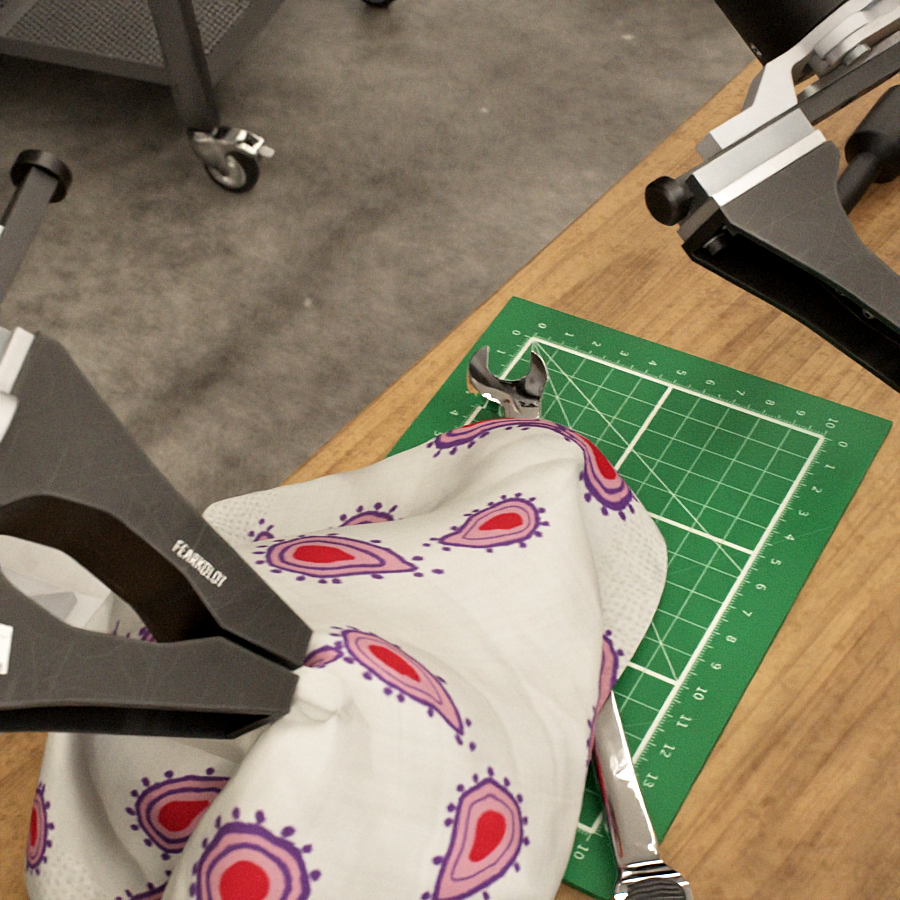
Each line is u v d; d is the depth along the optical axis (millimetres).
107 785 430
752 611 454
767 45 464
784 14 453
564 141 1966
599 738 421
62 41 1976
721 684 439
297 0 2231
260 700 333
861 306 432
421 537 425
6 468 319
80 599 957
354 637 362
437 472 472
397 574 413
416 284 1824
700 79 2019
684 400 509
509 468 445
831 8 446
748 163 436
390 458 486
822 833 411
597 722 424
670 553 470
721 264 449
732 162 435
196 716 349
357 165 1977
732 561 466
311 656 358
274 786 338
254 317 1816
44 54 1956
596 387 517
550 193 1904
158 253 1906
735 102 611
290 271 1861
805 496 479
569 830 385
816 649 447
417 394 527
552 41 2105
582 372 522
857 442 490
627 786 413
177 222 1940
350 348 1767
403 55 2119
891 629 449
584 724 397
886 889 399
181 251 1904
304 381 1741
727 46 2059
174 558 333
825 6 446
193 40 1813
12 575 967
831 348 522
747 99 457
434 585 411
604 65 2059
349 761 344
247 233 1914
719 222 430
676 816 418
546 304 549
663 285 549
